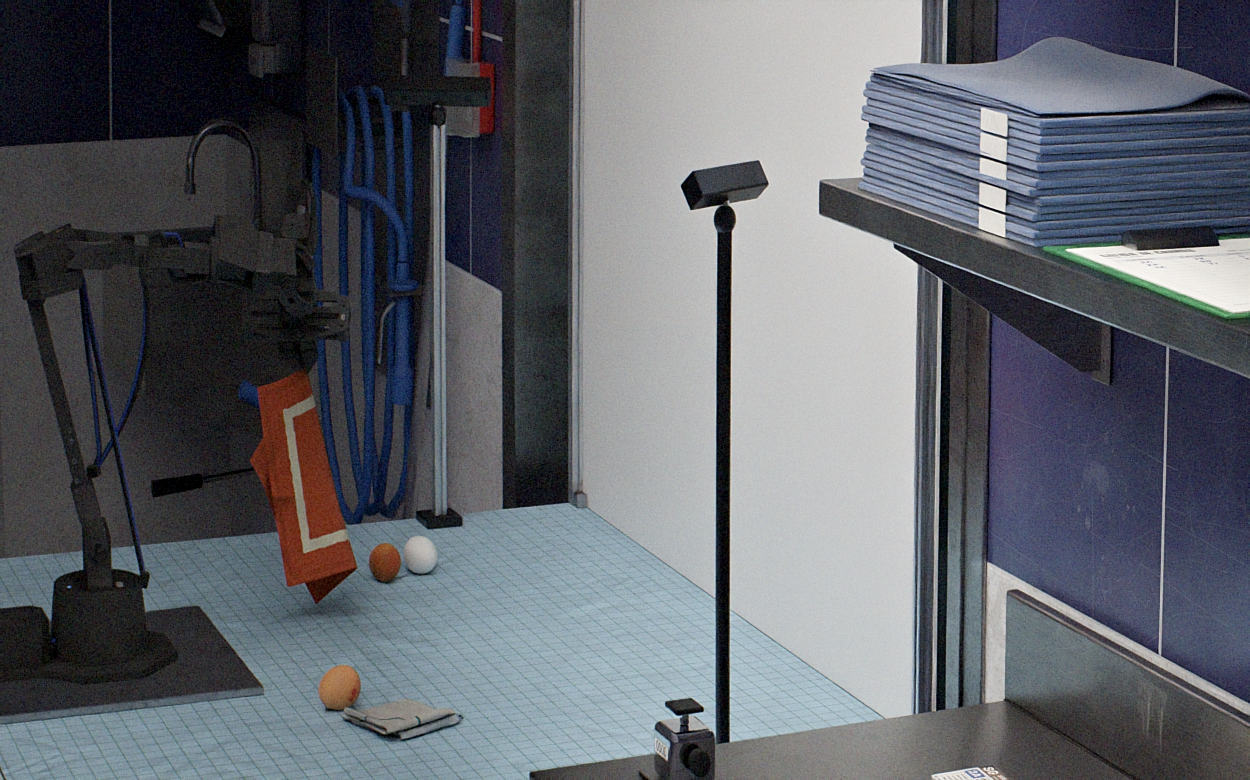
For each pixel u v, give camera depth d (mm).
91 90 6262
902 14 3637
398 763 3493
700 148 4207
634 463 4484
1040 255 2697
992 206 2791
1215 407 3000
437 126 4450
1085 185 2752
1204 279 2588
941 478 5451
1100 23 3160
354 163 5143
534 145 4743
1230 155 2839
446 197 5076
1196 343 2468
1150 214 2805
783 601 4022
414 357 5201
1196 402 3030
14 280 6210
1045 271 2678
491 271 4883
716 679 3524
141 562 3765
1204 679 3039
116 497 6396
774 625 4052
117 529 6405
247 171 6286
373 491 5394
